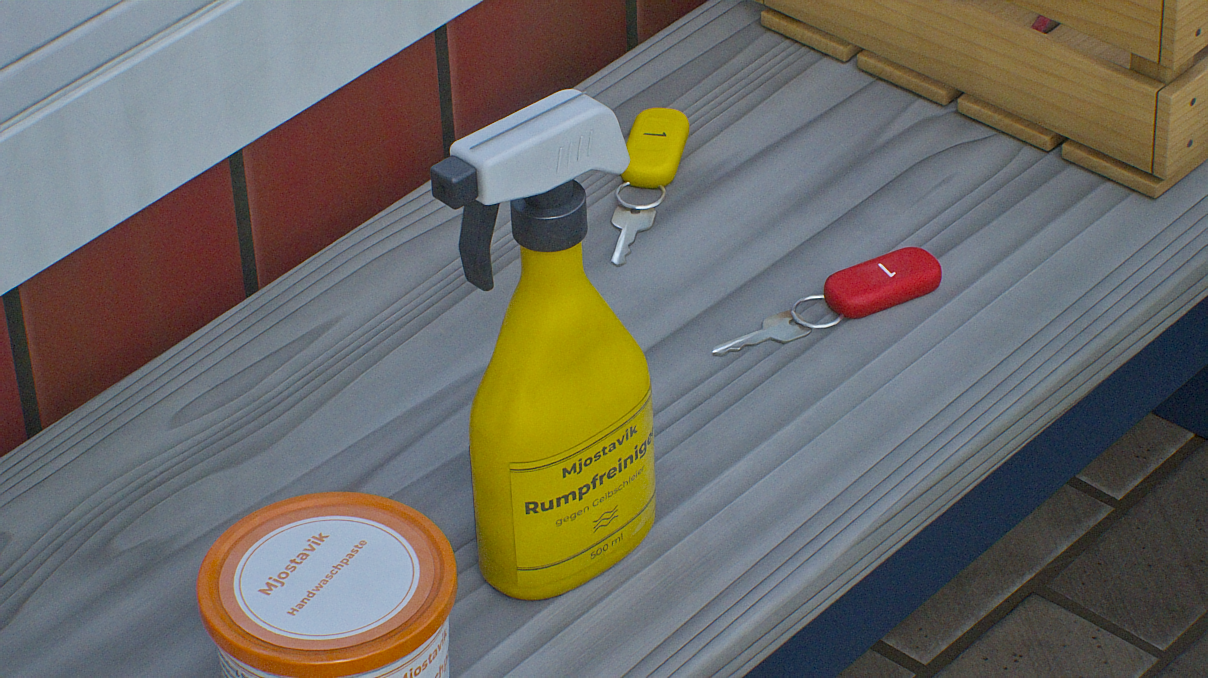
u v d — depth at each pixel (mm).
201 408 1762
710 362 1776
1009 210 1869
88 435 1749
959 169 1900
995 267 1830
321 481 1714
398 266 1849
